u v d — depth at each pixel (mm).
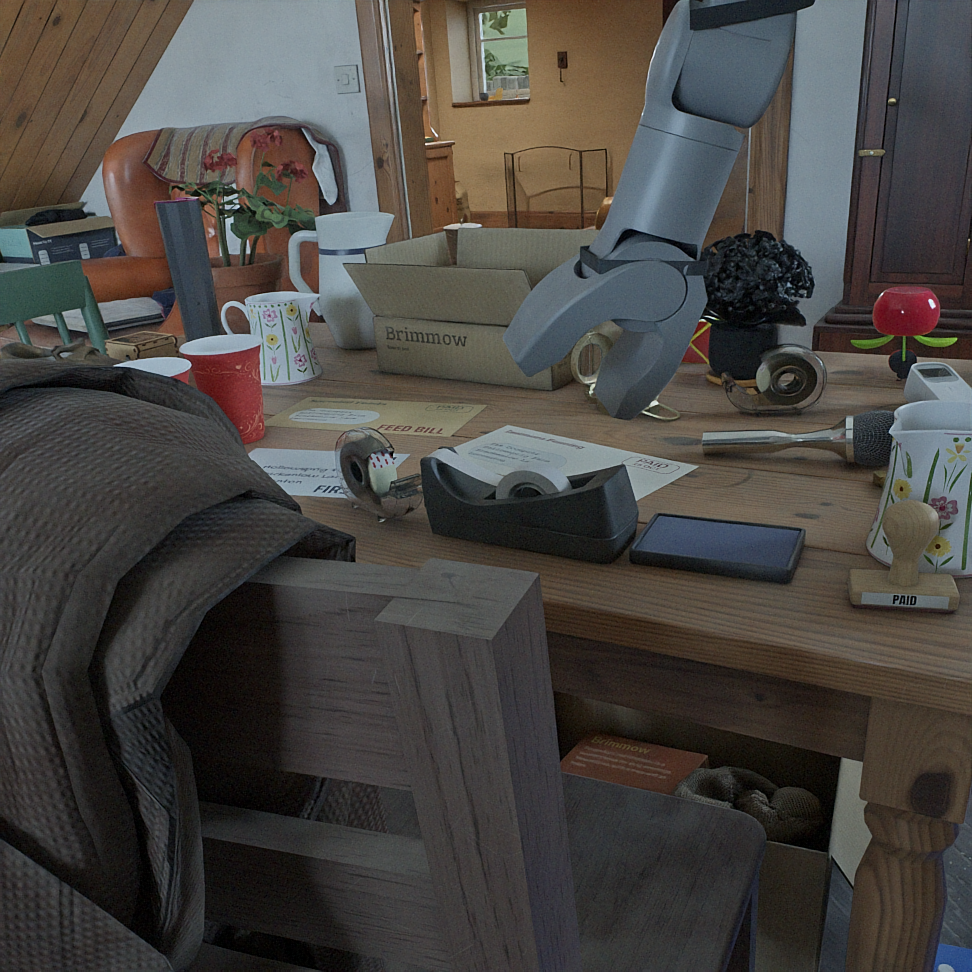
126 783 286
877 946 710
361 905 359
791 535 703
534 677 285
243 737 316
